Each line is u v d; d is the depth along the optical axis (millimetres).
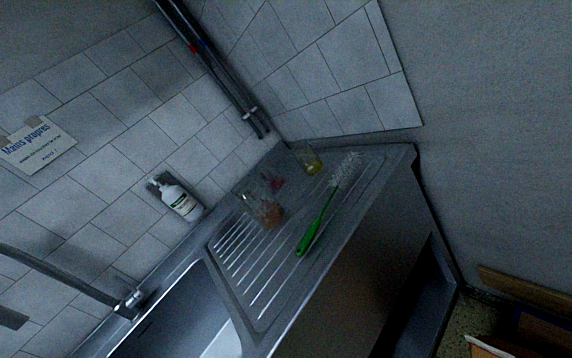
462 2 331
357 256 471
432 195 675
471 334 859
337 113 677
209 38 843
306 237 496
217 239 812
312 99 707
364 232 469
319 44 540
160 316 727
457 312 931
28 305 632
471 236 694
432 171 606
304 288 416
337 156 732
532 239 553
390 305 559
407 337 813
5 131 585
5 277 604
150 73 751
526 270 644
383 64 471
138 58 729
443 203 669
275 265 520
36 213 627
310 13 496
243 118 918
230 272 608
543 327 664
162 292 748
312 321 404
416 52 420
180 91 804
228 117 908
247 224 758
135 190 751
